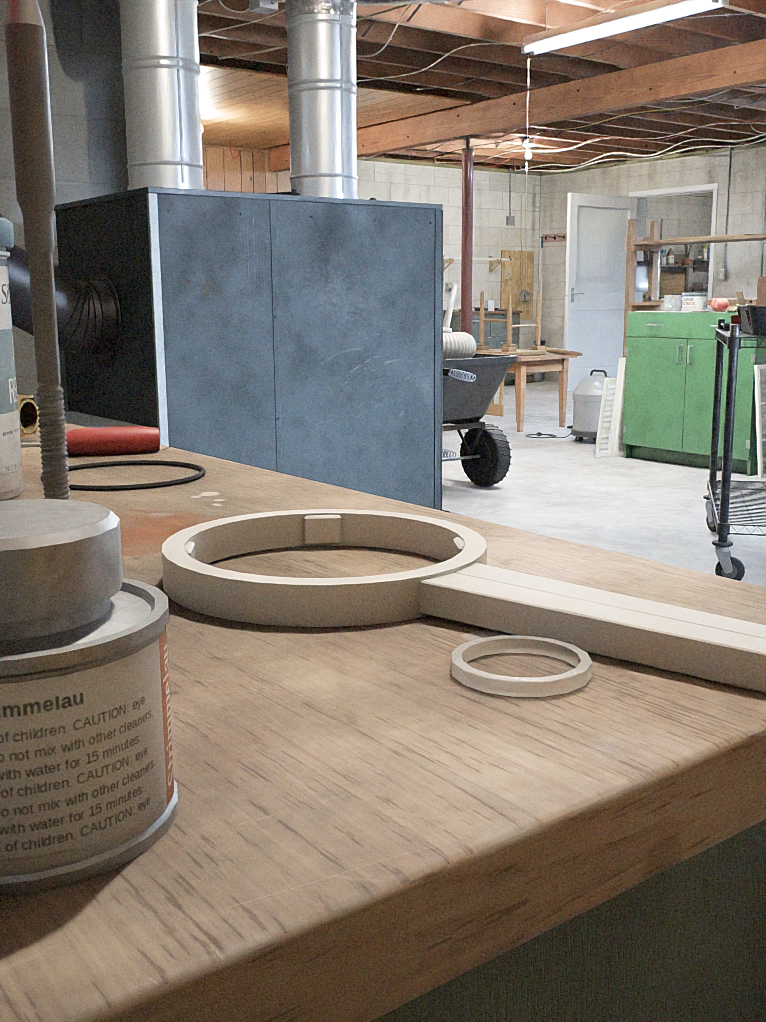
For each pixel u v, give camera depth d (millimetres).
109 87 3422
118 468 756
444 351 5299
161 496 648
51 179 456
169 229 2588
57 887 217
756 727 296
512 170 12155
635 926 306
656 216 13758
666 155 11140
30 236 458
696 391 6110
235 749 284
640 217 11497
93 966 192
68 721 213
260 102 7733
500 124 7736
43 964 192
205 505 618
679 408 6218
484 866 233
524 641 370
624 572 462
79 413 3021
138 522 573
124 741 224
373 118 8464
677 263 13965
